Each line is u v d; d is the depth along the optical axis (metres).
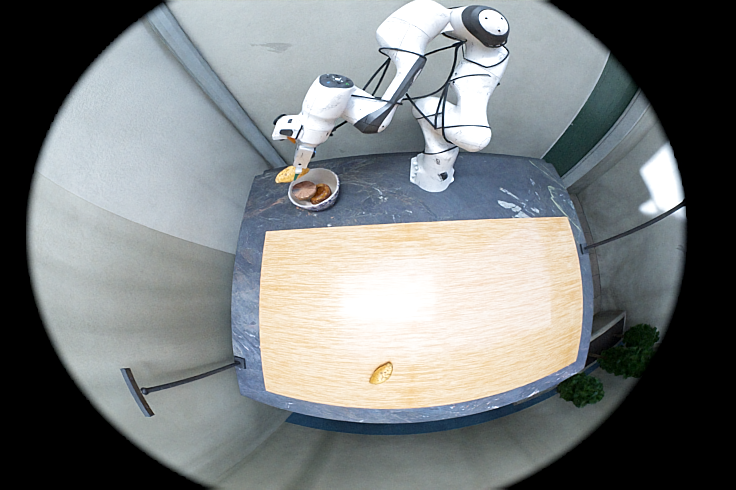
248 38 0.301
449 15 0.114
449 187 0.698
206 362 0.459
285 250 0.715
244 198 0.885
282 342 0.586
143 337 0.258
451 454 0.285
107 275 0.204
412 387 0.458
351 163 0.817
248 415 0.483
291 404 0.476
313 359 0.549
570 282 0.454
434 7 0.098
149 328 0.295
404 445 0.461
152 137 0.324
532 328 0.442
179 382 0.255
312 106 0.292
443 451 0.331
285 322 0.613
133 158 0.276
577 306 0.404
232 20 0.179
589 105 0.349
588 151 0.769
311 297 0.634
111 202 0.227
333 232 0.708
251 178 0.939
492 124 0.773
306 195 0.668
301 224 0.745
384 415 0.421
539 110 0.550
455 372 0.452
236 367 0.561
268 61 0.447
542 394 0.490
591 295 0.392
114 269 0.232
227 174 0.749
